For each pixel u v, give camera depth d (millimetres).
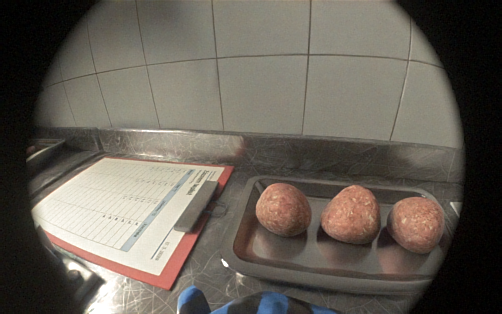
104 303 150
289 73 302
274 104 332
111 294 158
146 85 376
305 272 158
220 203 271
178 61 338
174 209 259
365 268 170
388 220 198
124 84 387
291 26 269
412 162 282
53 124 519
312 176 321
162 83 365
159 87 371
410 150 275
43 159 395
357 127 314
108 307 147
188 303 108
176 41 320
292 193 204
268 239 209
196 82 348
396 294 132
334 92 298
